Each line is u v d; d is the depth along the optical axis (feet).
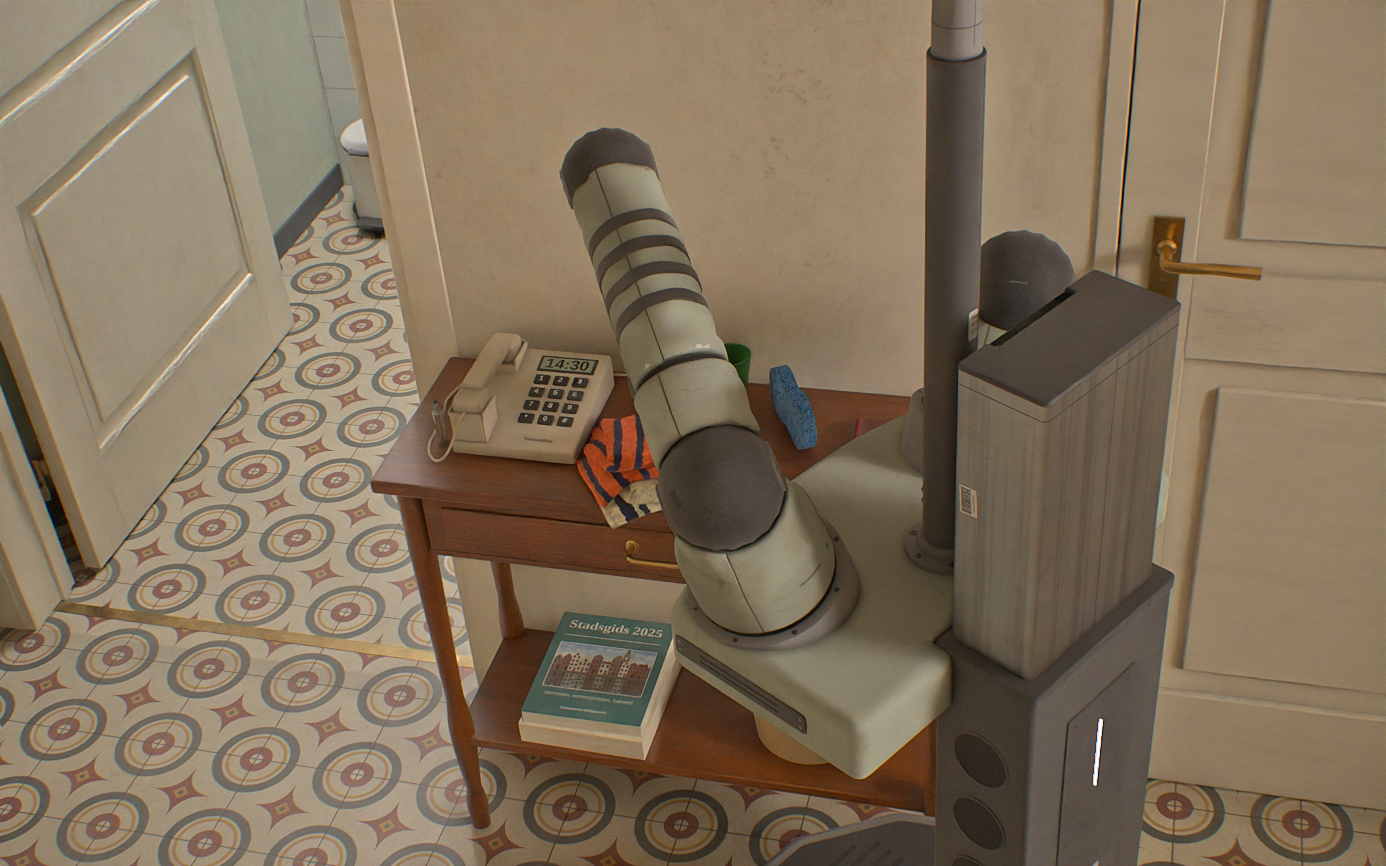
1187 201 7.471
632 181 5.880
